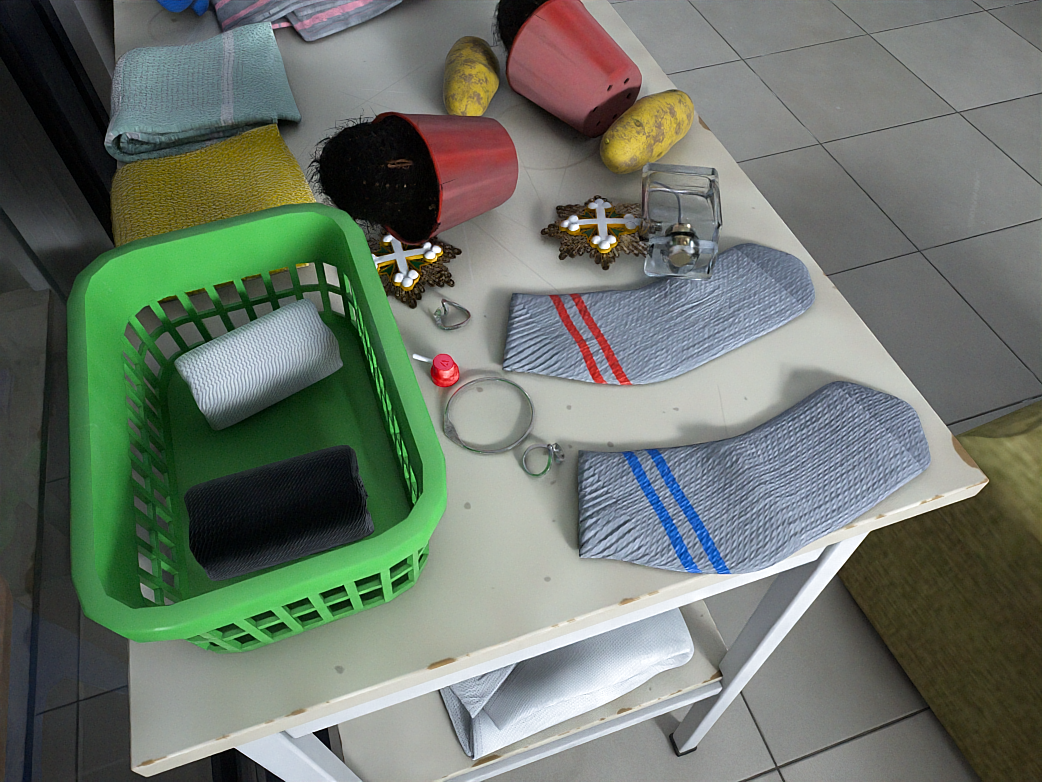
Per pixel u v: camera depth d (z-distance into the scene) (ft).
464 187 1.582
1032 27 7.135
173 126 1.891
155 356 1.461
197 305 1.636
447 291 1.655
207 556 1.131
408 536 1.008
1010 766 3.104
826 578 1.830
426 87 2.119
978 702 3.163
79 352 1.200
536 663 2.529
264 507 1.149
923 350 4.833
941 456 1.399
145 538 1.313
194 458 1.391
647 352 1.528
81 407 1.136
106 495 1.082
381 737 2.462
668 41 7.033
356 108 2.062
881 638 3.752
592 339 1.546
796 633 3.770
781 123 6.272
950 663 3.252
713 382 1.504
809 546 1.321
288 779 1.672
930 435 1.426
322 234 1.419
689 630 2.661
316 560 0.989
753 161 5.978
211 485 1.172
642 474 1.360
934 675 3.386
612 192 1.847
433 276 1.665
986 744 3.203
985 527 2.735
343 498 1.165
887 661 3.686
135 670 1.180
